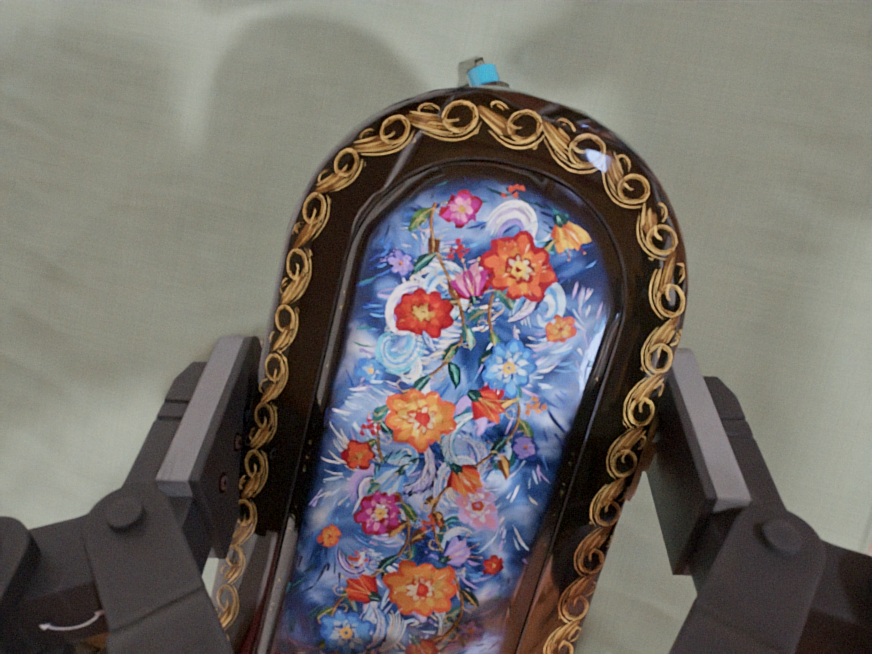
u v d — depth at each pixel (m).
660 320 0.111
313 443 0.116
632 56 0.226
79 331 0.278
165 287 0.268
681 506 0.110
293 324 0.114
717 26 0.220
